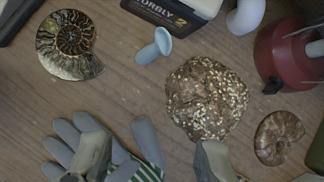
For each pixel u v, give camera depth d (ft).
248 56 1.435
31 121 1.187
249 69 1.433
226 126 1.281
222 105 1.258
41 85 1.204
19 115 1.176
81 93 1.243
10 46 1.178
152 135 1.214
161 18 1.193
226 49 1.408
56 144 1.135
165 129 1.321
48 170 1.123
